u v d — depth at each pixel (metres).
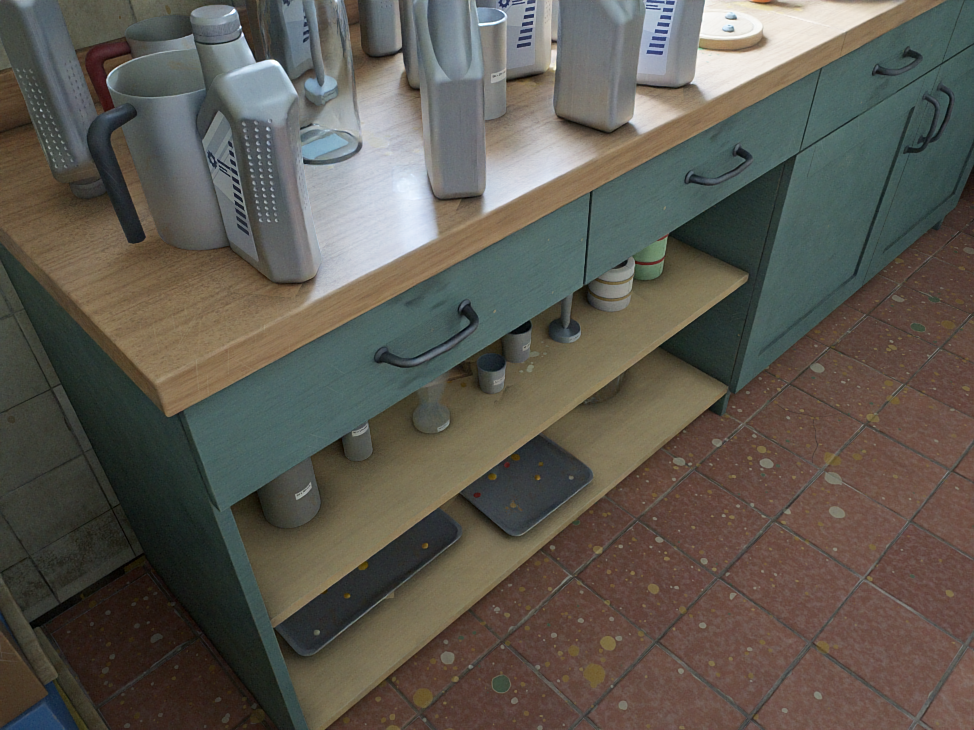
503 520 1.581
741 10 1.390
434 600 1.453
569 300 1.467
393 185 0.950
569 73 1.025
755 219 1.596
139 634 1.521
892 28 1.432
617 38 0.957
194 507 0.957
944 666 1.454
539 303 1.109
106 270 0.826
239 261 0.836
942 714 1.389
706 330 1.831
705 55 1.240
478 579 1.484
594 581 1.595
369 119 1.085
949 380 2.016
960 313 2.216
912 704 1.403
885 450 1.844
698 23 1.095
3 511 1.366
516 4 1.101
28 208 0.921
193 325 0.757
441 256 0.881
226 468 0.843
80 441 1.406
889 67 1.576
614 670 1.456
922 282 2.326
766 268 1.635
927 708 1.398
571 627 1.521
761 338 1.808
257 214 0.749
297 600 1.105
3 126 1.066
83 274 0.822
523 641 1.500
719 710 1.399
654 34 1.100
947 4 1.631
